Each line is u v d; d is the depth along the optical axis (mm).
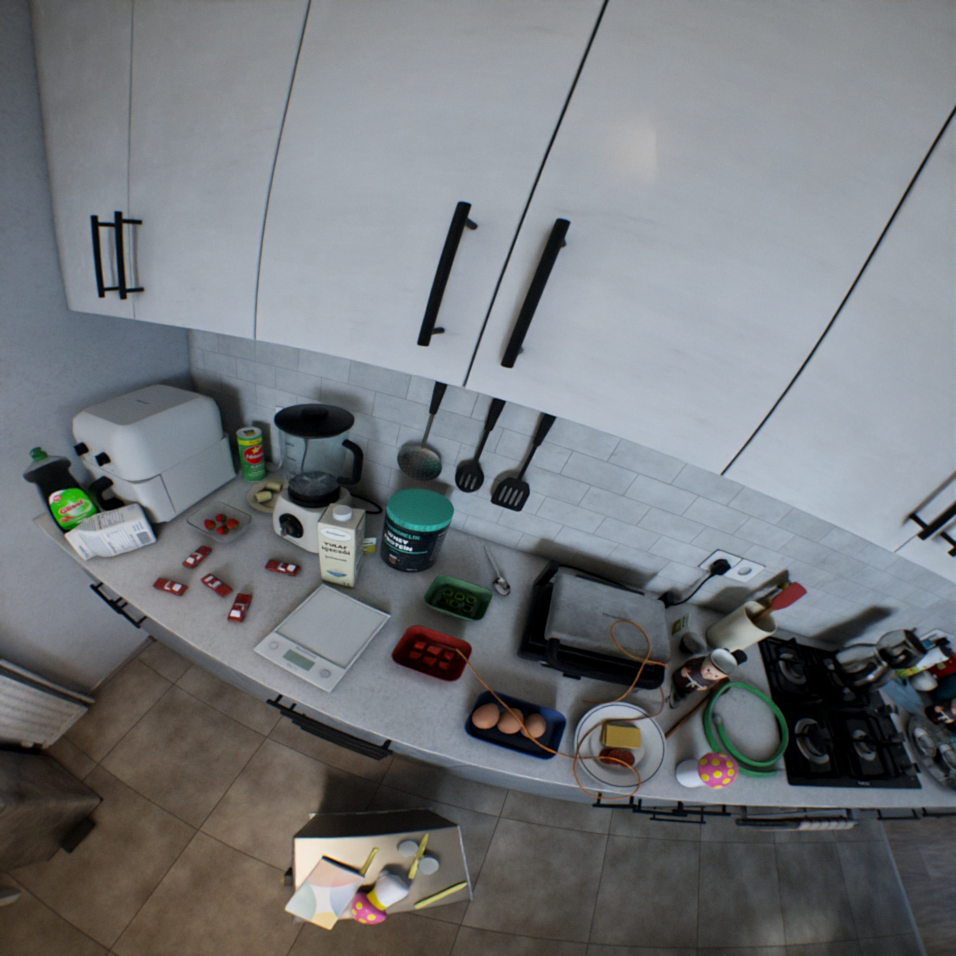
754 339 250
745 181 166
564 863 723
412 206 253
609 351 302
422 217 259
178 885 425
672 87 130
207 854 531
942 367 186
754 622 732
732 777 374
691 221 204
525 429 719
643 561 847
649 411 326
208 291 361
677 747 511
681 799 412
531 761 465
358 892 356
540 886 644
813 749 485
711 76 115
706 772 397
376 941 432
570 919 542
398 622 666
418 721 497
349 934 436
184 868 472
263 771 831
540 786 649
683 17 87
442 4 109
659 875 676
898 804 352
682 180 183
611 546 846
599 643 595
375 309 334
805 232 175
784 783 431
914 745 474
